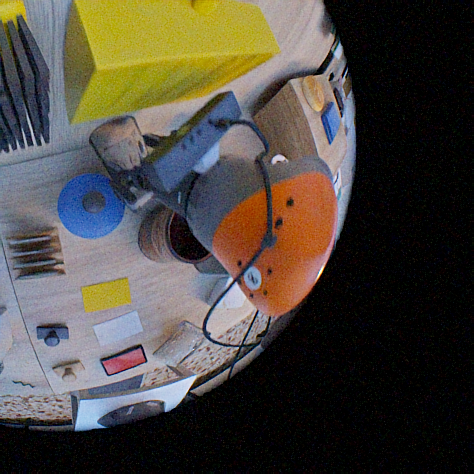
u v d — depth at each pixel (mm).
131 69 171
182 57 158
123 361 337
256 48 166
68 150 514
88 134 465
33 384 318
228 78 256
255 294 126
